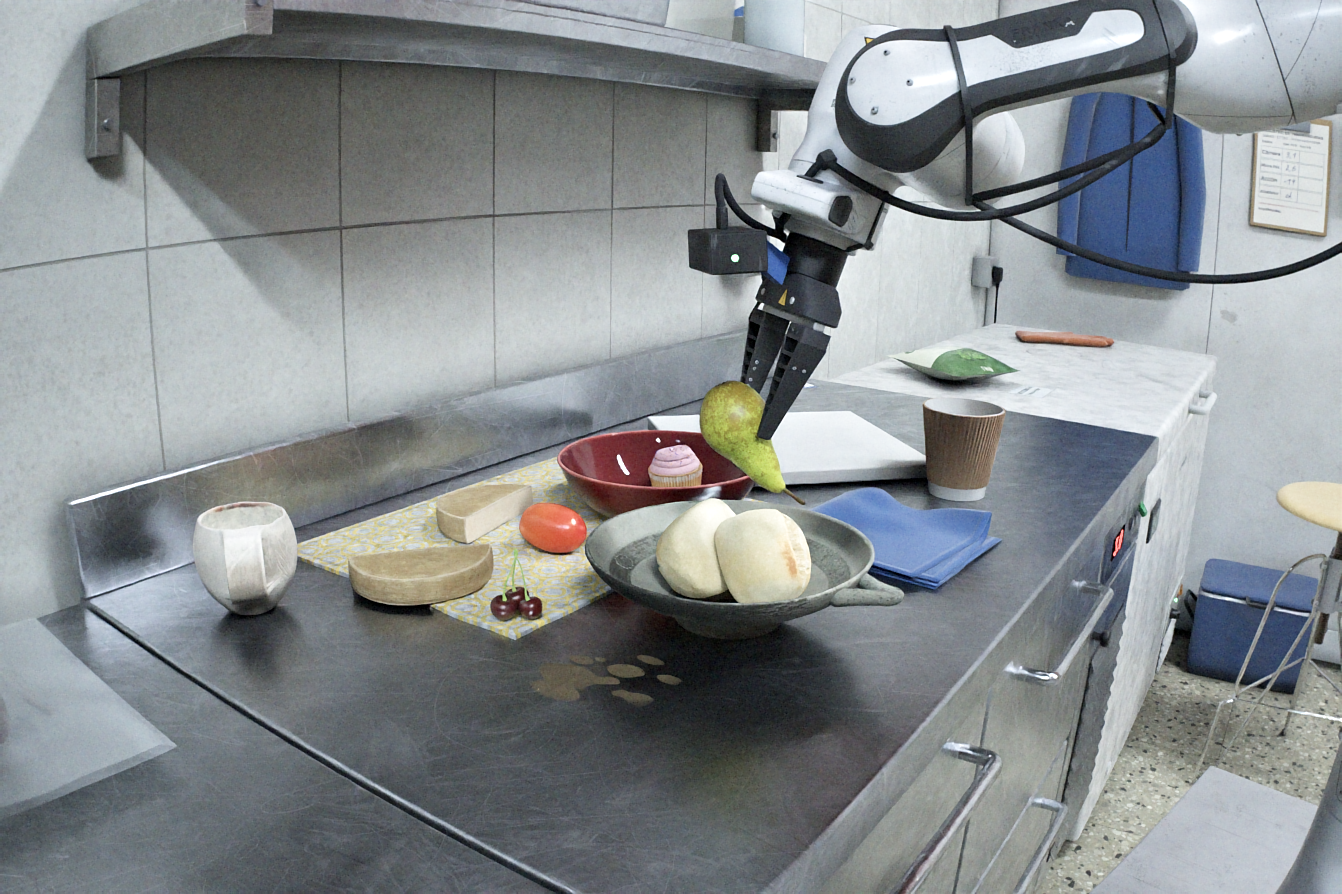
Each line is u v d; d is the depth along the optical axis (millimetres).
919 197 2491
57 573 886
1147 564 1850
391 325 1208
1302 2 549
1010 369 1977
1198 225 2554
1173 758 2230
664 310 1675
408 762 673
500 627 875
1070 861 1883
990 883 1176
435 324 1268
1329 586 1955
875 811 685
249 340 1042
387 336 1206
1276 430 2639
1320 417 2555
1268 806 906
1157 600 2160
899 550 1057
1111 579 1471
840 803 644
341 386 1161
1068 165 2712
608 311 1555
